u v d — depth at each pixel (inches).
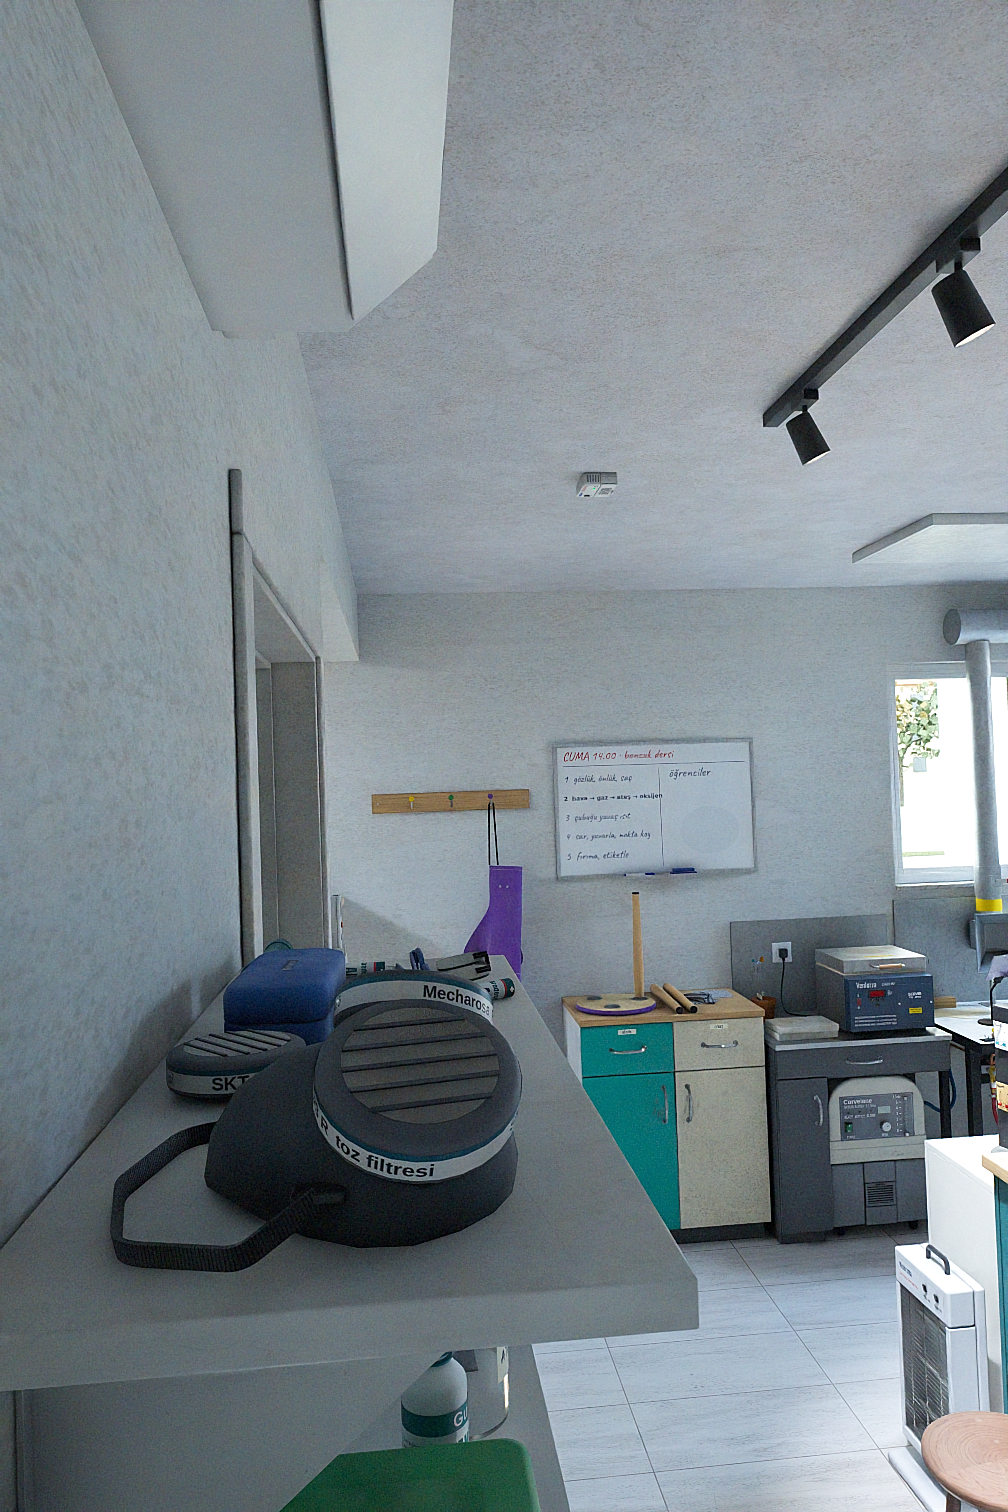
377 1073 15.00
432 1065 15.26
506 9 43.03
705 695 180.84
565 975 176.99
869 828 183.14
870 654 184.07
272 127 26.08
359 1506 22.24
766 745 181.68
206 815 33.58
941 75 48.07
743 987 179.40
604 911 177.97
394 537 135.34
